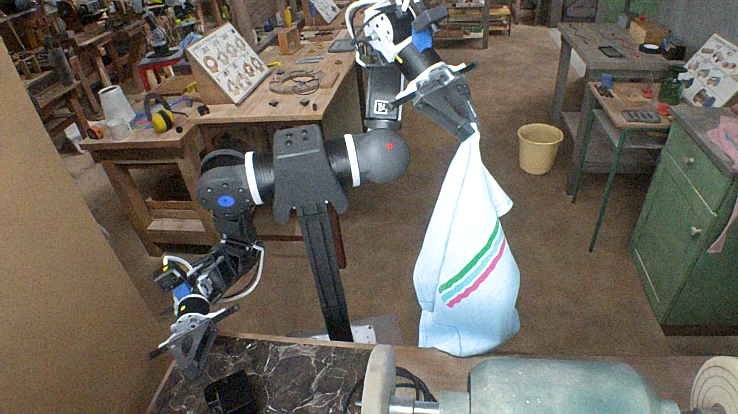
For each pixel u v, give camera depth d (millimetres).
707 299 1572
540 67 4390
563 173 2790
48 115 3112
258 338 845
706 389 484
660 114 1758
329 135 2971
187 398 743
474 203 623
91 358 640
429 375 749
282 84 1953
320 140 779
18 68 3035
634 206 2454
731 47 1685
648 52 2102
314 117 1696
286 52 2378
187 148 1942
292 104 1794
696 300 1583
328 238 906
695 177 1455
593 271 2082
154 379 798
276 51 2479
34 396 527
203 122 1782
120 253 2513
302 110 1732
